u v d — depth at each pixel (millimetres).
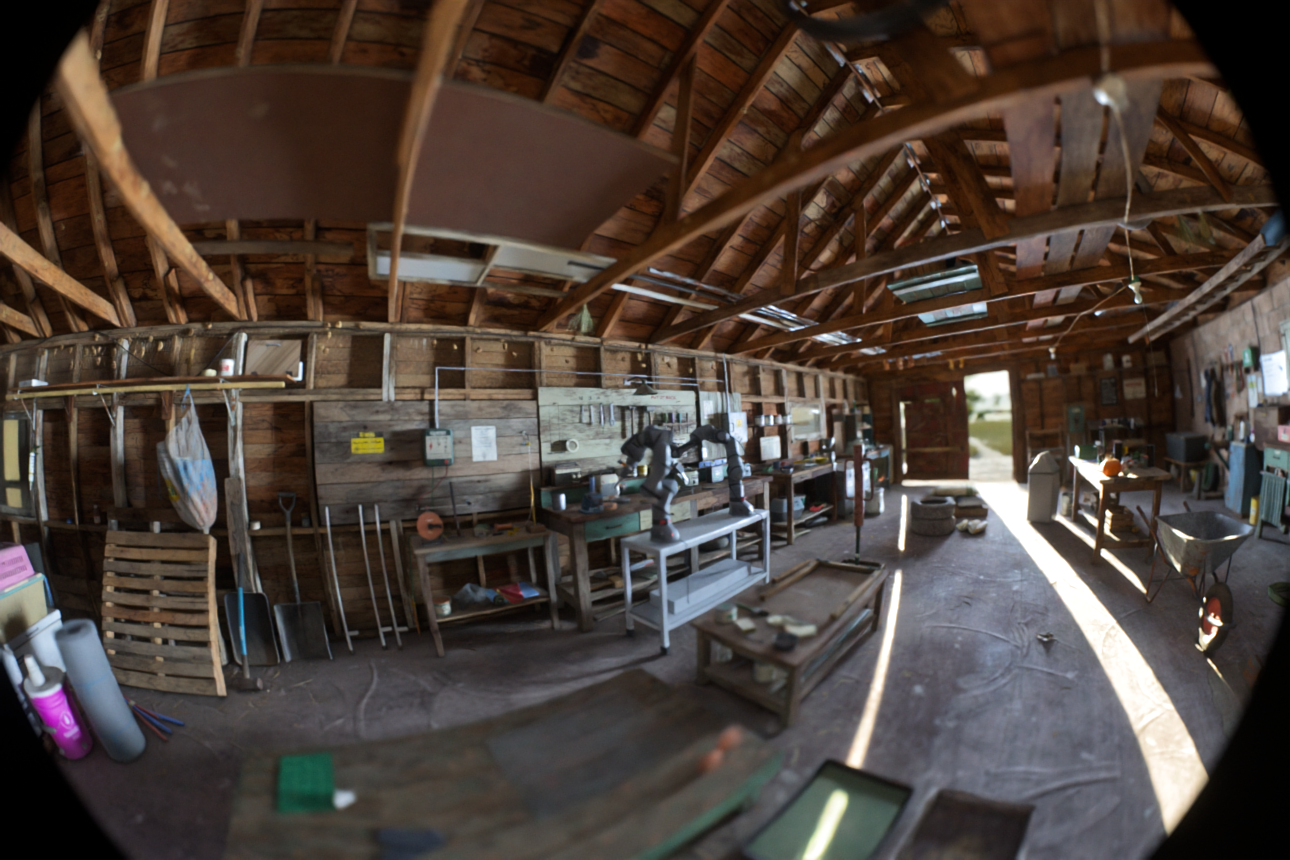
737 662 1769
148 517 1009
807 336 3633
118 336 898
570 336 3248
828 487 5076
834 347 4538
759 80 1789
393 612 2040
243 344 1677
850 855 503
